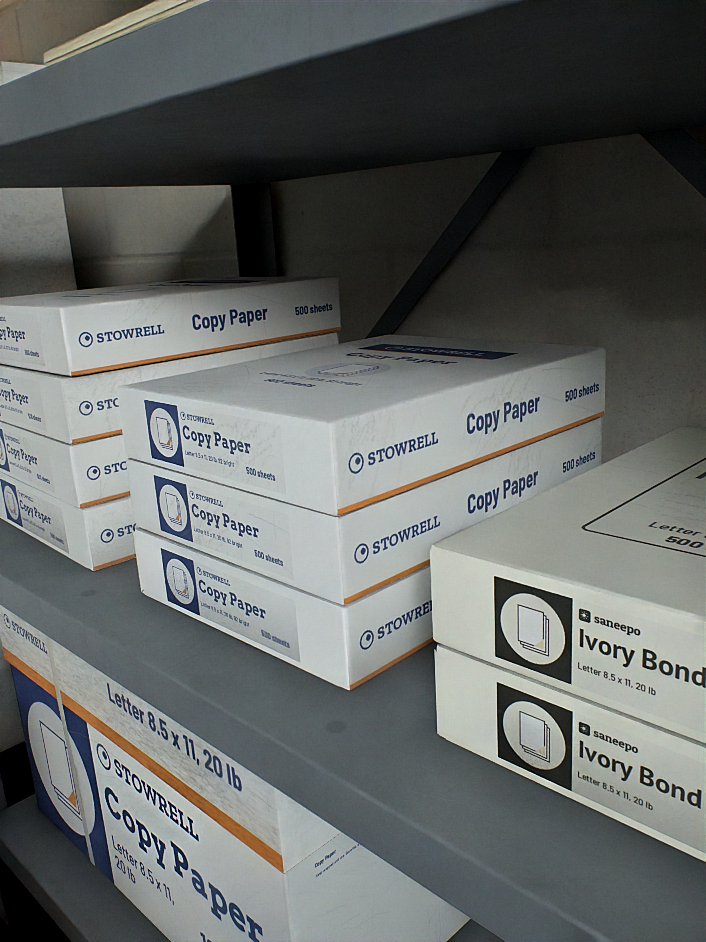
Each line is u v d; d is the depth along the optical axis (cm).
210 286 74.4
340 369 58.1
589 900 31.6
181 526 55.4
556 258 76.6
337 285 78.9
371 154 69.9
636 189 69.7
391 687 47.0
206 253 114.7
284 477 46.0
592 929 30.3
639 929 30.2
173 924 71.5
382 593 47.5
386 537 47.1
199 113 40.8
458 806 37.1
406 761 40.4
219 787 58.5
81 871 82.0
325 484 43.8
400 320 90.3
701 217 66.5
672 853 33.6
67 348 61.8
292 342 76.2
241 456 48.5
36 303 66.9
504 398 52.7
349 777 39.5
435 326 88.8
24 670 82.9
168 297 66.8
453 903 35.5
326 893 58.8
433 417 48.1
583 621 34.2
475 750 40.4
